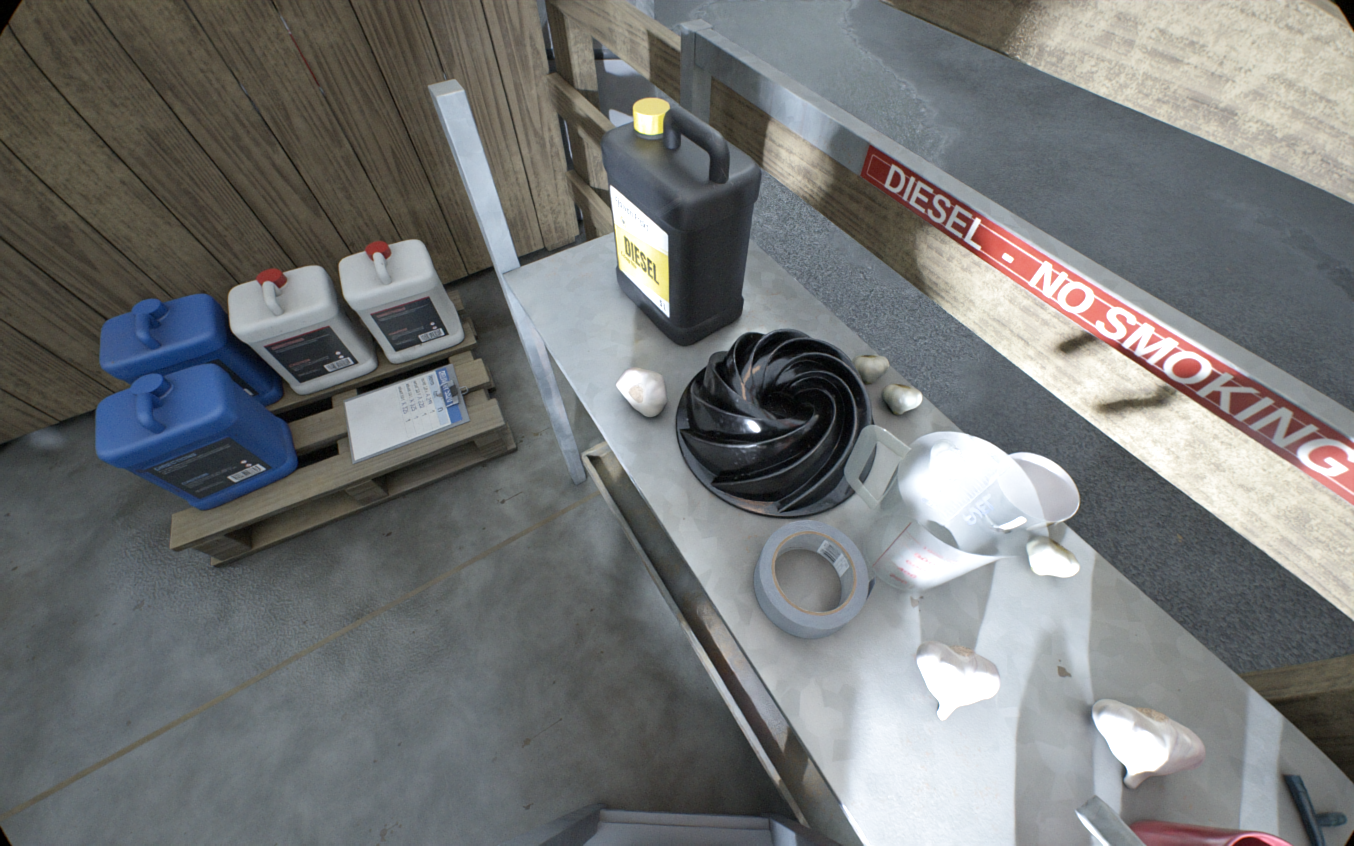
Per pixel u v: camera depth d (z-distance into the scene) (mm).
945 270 645
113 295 1380
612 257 851
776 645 517
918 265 677
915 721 480
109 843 1024
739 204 592
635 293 761
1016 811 444
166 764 1095
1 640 1231
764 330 759
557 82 1481
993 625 528
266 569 1321
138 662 1203
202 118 1227
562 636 1231
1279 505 466
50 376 1434
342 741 1113
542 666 1194
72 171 1180
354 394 1482
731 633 528
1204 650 517
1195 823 442
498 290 1905
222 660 1203
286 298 1293
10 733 1125
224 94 1218
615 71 1671
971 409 1608
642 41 997
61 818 1044
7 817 1037
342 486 1299
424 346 1507
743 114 840
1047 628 527
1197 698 494
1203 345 388
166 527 1386
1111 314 428
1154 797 451
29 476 1472
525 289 807
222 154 1289
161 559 1337
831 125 587
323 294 1303
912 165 527
